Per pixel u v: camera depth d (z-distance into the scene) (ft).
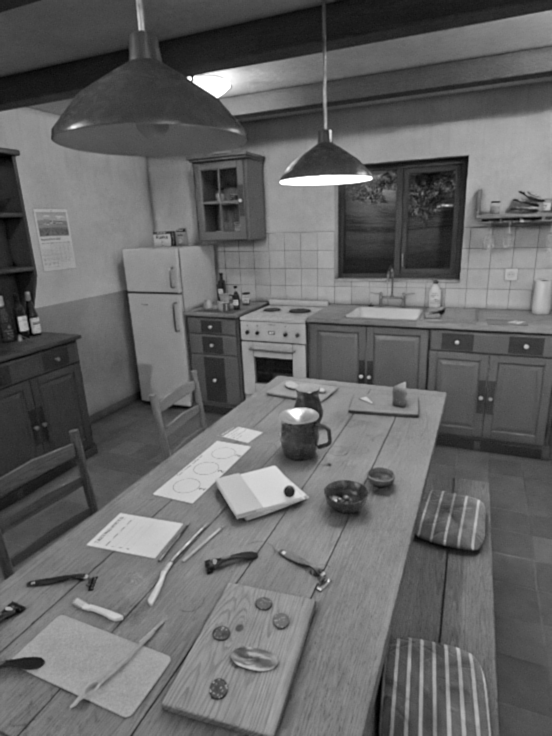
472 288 11.624
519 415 10.116
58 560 3.936
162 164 14.051
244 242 13.690
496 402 10.244
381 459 5.409
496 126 10.505
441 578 4.960
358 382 11.369
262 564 3.805
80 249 12.192
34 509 4.944
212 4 5.947
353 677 2.832
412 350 10.629
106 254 13.041
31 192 10.760
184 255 12.681
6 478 4.677
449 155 11.028
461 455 10.537
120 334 13.807
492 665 3.977
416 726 3.338
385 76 8.900
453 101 10.691
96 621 3.308
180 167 13.846
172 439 11.865
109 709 2.685
